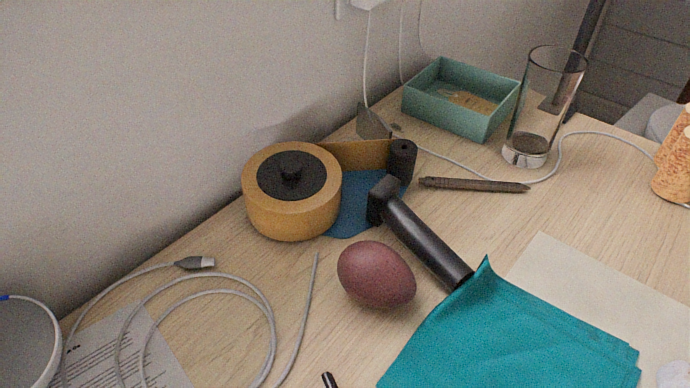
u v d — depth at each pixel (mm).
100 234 459
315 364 418
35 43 339
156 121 449
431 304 464
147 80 422
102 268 481
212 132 511
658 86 1771
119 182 449
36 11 331
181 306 459
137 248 505
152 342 431
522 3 1048
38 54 344
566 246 518
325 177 509
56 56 354
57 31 347
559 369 413
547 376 408
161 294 468
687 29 1622
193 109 477
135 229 491
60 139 386
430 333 432
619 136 663
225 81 492
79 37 361
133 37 394
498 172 605
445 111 650
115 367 410
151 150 460
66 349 422
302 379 408
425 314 455
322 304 462
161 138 463
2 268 398
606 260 505
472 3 855
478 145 645
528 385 402
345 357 423
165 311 450
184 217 538
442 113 655
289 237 505
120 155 436
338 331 441
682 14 1609
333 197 495
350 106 699
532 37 1214
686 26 1619
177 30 422
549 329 440
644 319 454
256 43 501
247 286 476
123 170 446
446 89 733
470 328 440
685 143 527
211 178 543
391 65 736
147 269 484
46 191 397
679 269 498
